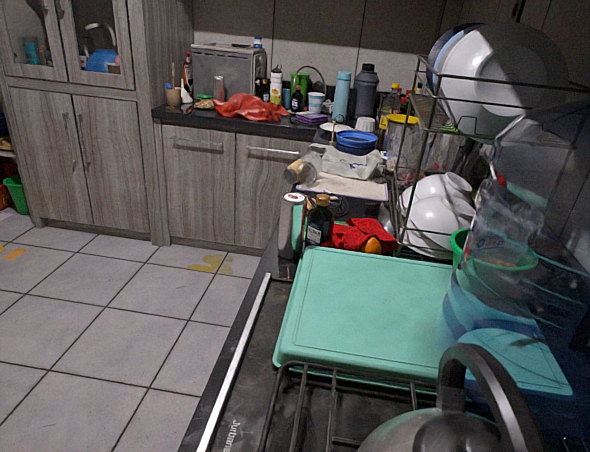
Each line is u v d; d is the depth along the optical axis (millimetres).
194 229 2379
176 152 2169
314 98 2192
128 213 2377
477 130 814
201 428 553
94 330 1808
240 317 755
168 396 1543
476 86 789
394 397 619
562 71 791
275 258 942
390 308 745
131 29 1901
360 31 2328
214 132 2089
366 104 2217
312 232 956
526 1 1279
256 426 556
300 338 657
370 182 1417
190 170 2207
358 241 965
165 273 2224
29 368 1600
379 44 2346
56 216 2457
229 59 2214
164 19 2063
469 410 610
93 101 2088
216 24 2412
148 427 1426
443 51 958
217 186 2230
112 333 1801
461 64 806
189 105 2209
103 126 2145
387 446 389
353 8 2279
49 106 2133
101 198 2354
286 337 656
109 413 1460
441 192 1100
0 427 1379
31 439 1352
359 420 578
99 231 2514
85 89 2069
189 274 2235
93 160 2246
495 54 783
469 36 828
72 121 2155
